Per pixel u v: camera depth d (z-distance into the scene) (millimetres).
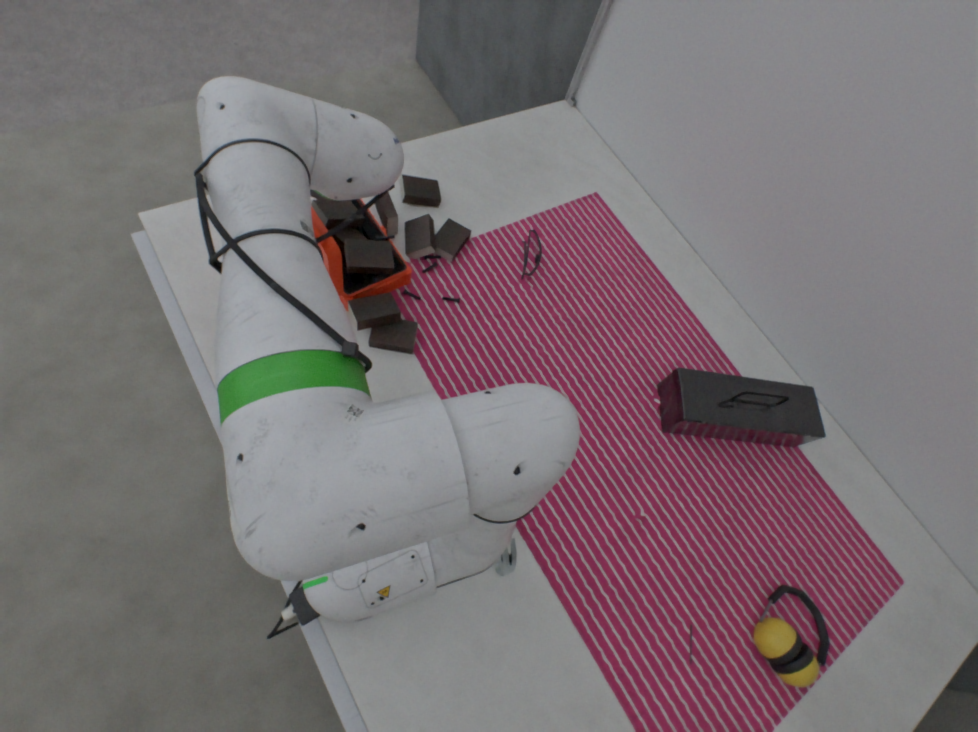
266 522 338
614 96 1449
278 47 2426
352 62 2488
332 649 852
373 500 352
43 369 1594
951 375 1017
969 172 867
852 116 977
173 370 1676
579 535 1019
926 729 1324
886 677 1026
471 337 1162
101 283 1751
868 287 1082
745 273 1324
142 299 1757
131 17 2312
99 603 1372
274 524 338
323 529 342
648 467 1115
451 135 1428
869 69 925
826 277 1149
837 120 1002
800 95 1039
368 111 2365
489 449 391
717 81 1175
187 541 1476
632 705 908
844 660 1023
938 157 893
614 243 1379
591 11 1521
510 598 943
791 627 957
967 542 1127
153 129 2070
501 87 2060
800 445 1224
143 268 1806
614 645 945
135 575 1415
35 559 1384
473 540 608
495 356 1154
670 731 903
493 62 2039
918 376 1071
